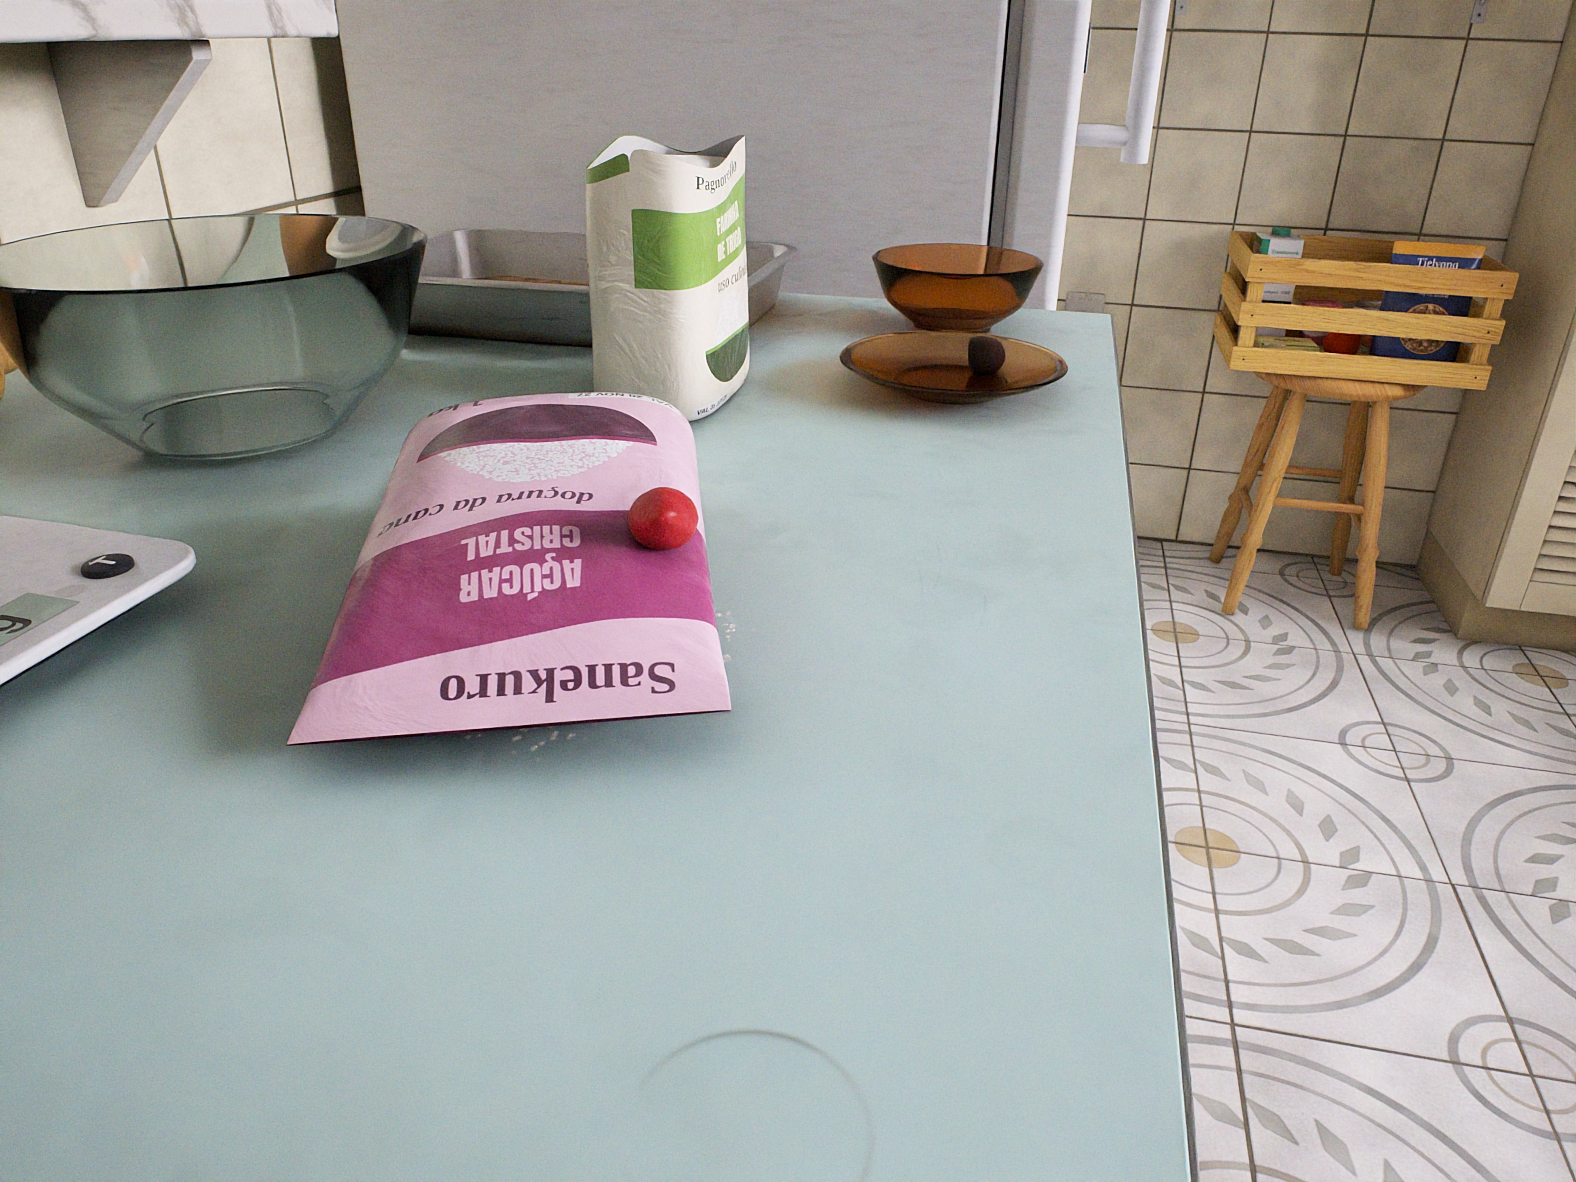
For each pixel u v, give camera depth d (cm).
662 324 59.3
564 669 34.2
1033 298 94.9
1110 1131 22.5
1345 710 176.4
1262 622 202.7
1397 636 198.6
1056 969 26.4
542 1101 23.0
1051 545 48.3
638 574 36.8
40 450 57.7
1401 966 127.5
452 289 76.6
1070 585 44.9
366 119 101.8
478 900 28.3
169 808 31.4
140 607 42.2
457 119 99.8
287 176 100.3
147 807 31.4
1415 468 216.0
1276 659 190.7
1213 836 148.3
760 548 47.7
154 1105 22.7
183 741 34.3
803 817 31.5
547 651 34.6
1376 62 188.0
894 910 28.2
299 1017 24.8
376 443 59.1
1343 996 123.4
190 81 74.7
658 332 59.6
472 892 28.6
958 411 65.2
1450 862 143.8
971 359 69.4
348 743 34.4
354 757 33.7
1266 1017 120.7
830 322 84.6
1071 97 87.5
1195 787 158.0
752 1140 22.2
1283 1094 111.8
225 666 38.4
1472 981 125.4
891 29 88.3
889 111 91.0
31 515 50.0
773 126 93.7
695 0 90.7
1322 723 173.0
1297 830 149.5
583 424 44.8
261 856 29.6
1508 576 183.9
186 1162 21.5
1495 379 192.9
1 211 73.1
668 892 28.7
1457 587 200.0
